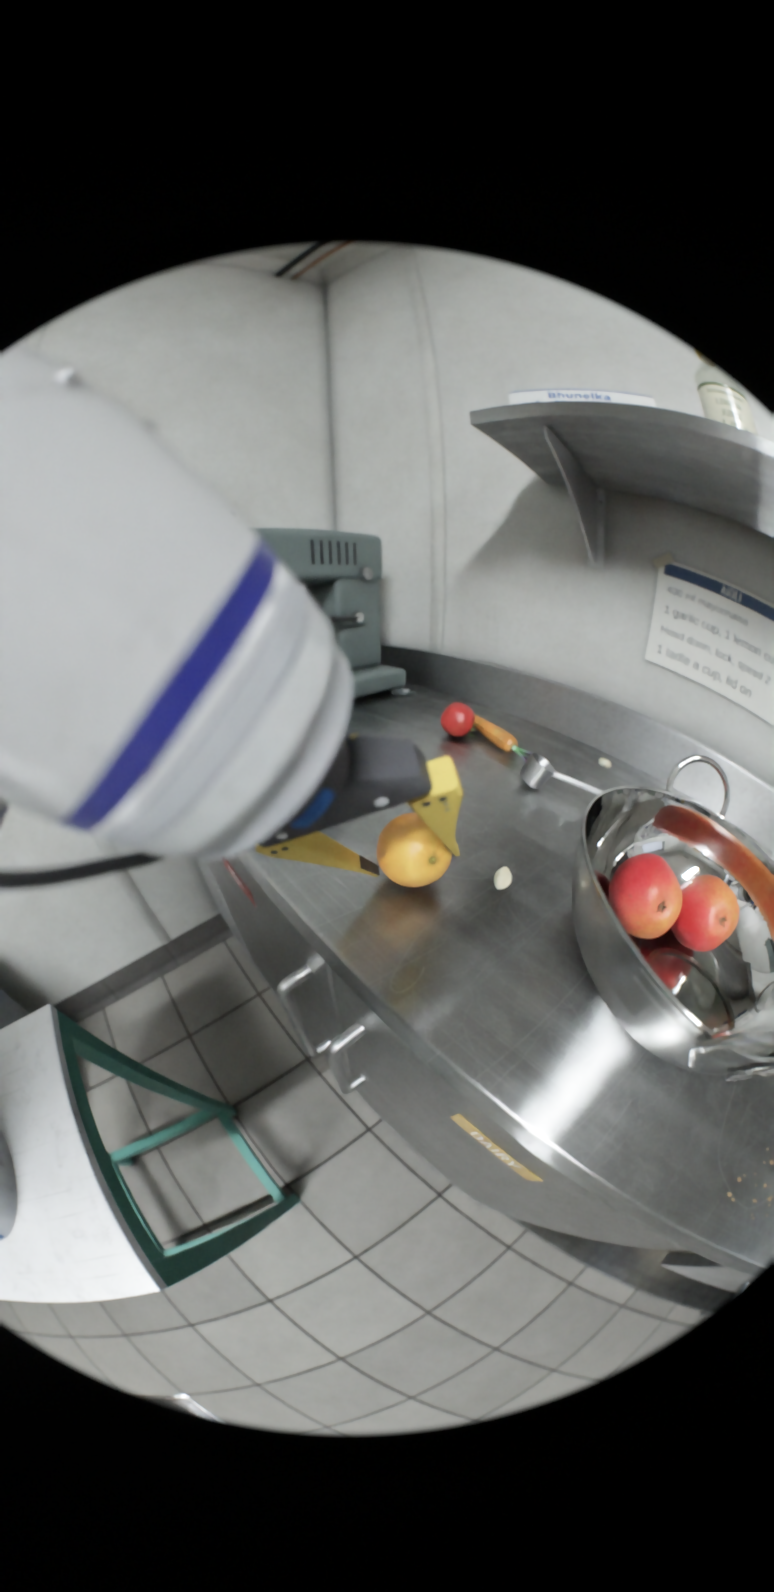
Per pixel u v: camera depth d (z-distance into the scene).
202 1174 0.609
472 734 0.577
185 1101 0.552
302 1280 0.359
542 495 0.358
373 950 0.256
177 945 1.182
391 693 0.783
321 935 0.269
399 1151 0.693
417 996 0.224
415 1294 0.309
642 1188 0.079
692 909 0.192
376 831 0.369
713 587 0.225
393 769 0.138
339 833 0.369
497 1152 0.201
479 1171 0.285
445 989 0.226
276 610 0.060
